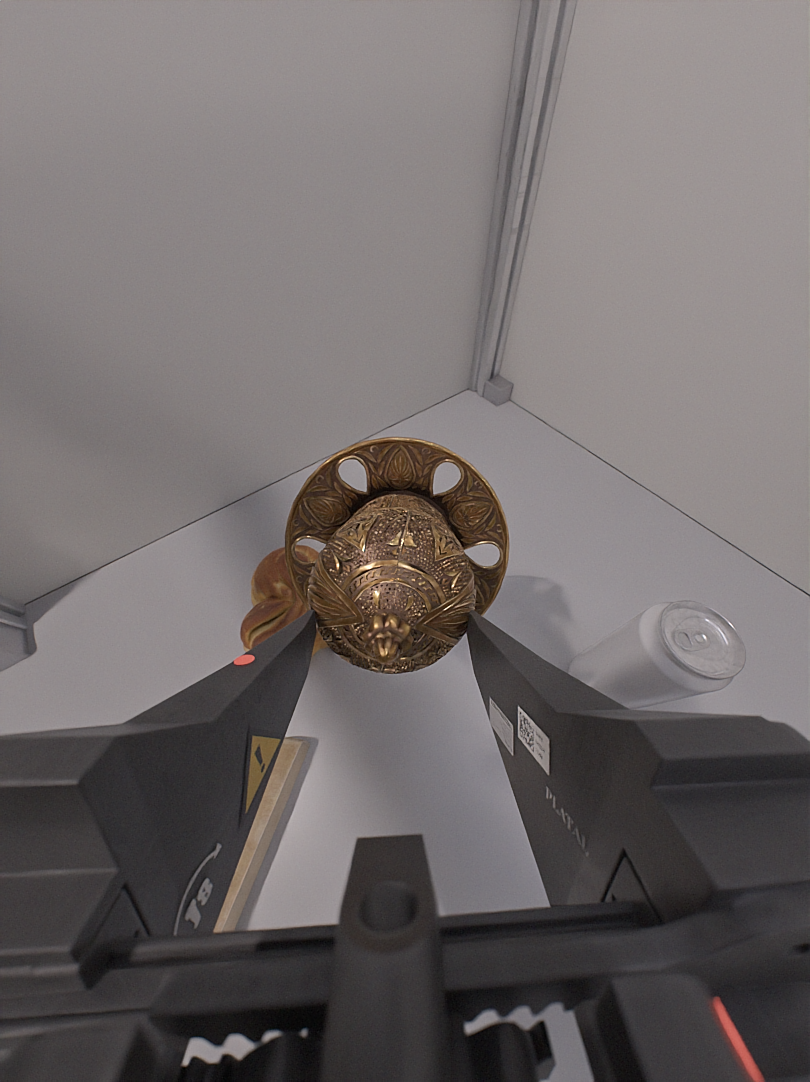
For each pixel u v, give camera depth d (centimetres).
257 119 27.5
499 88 36.6
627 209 37.5
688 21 28.1
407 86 31.8
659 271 38.1
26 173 22.6
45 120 21.8
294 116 28.6
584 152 37.9
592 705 7.1
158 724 5.9
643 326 42.1
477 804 30.9
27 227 24.1
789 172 28.1
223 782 6.8
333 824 30.1
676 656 22.3
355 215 36.2
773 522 41.9
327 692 36.2
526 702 8.1
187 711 6.6
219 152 27.4
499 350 59.9
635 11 30.0
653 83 31.4
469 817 30.4
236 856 7.5
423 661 12.3
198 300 32.8
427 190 39.0
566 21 32.9
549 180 41.9
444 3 29.6
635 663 25.4
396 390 56.3
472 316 55.9
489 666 10.1
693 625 24.0
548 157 40.7
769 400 36.4
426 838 29.6
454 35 31.5
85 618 40.5
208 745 6.3
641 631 24.8
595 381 50.5
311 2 25.2
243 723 7.4
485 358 60.1
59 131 22.4
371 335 46.8
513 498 51.6
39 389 29.9
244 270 33.4
